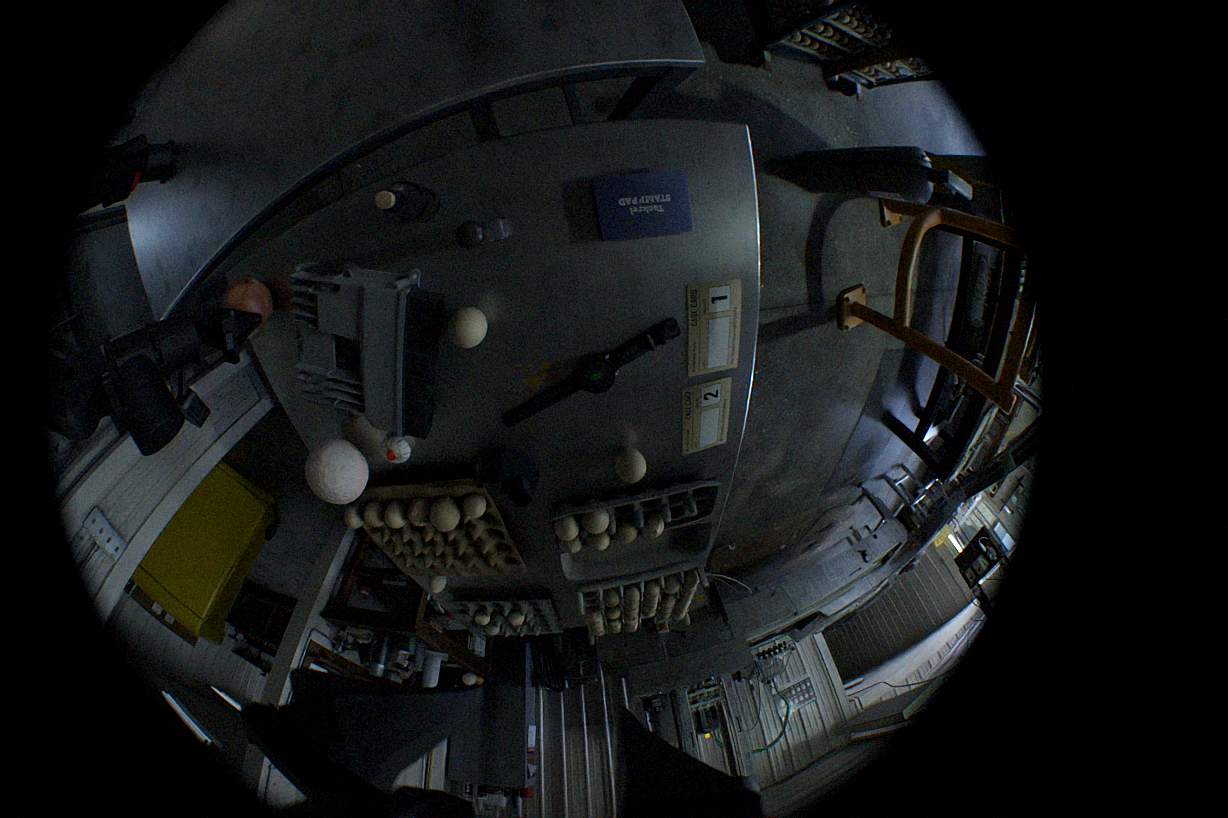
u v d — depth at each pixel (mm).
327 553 1612
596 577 547
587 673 2523
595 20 168
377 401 357
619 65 201
